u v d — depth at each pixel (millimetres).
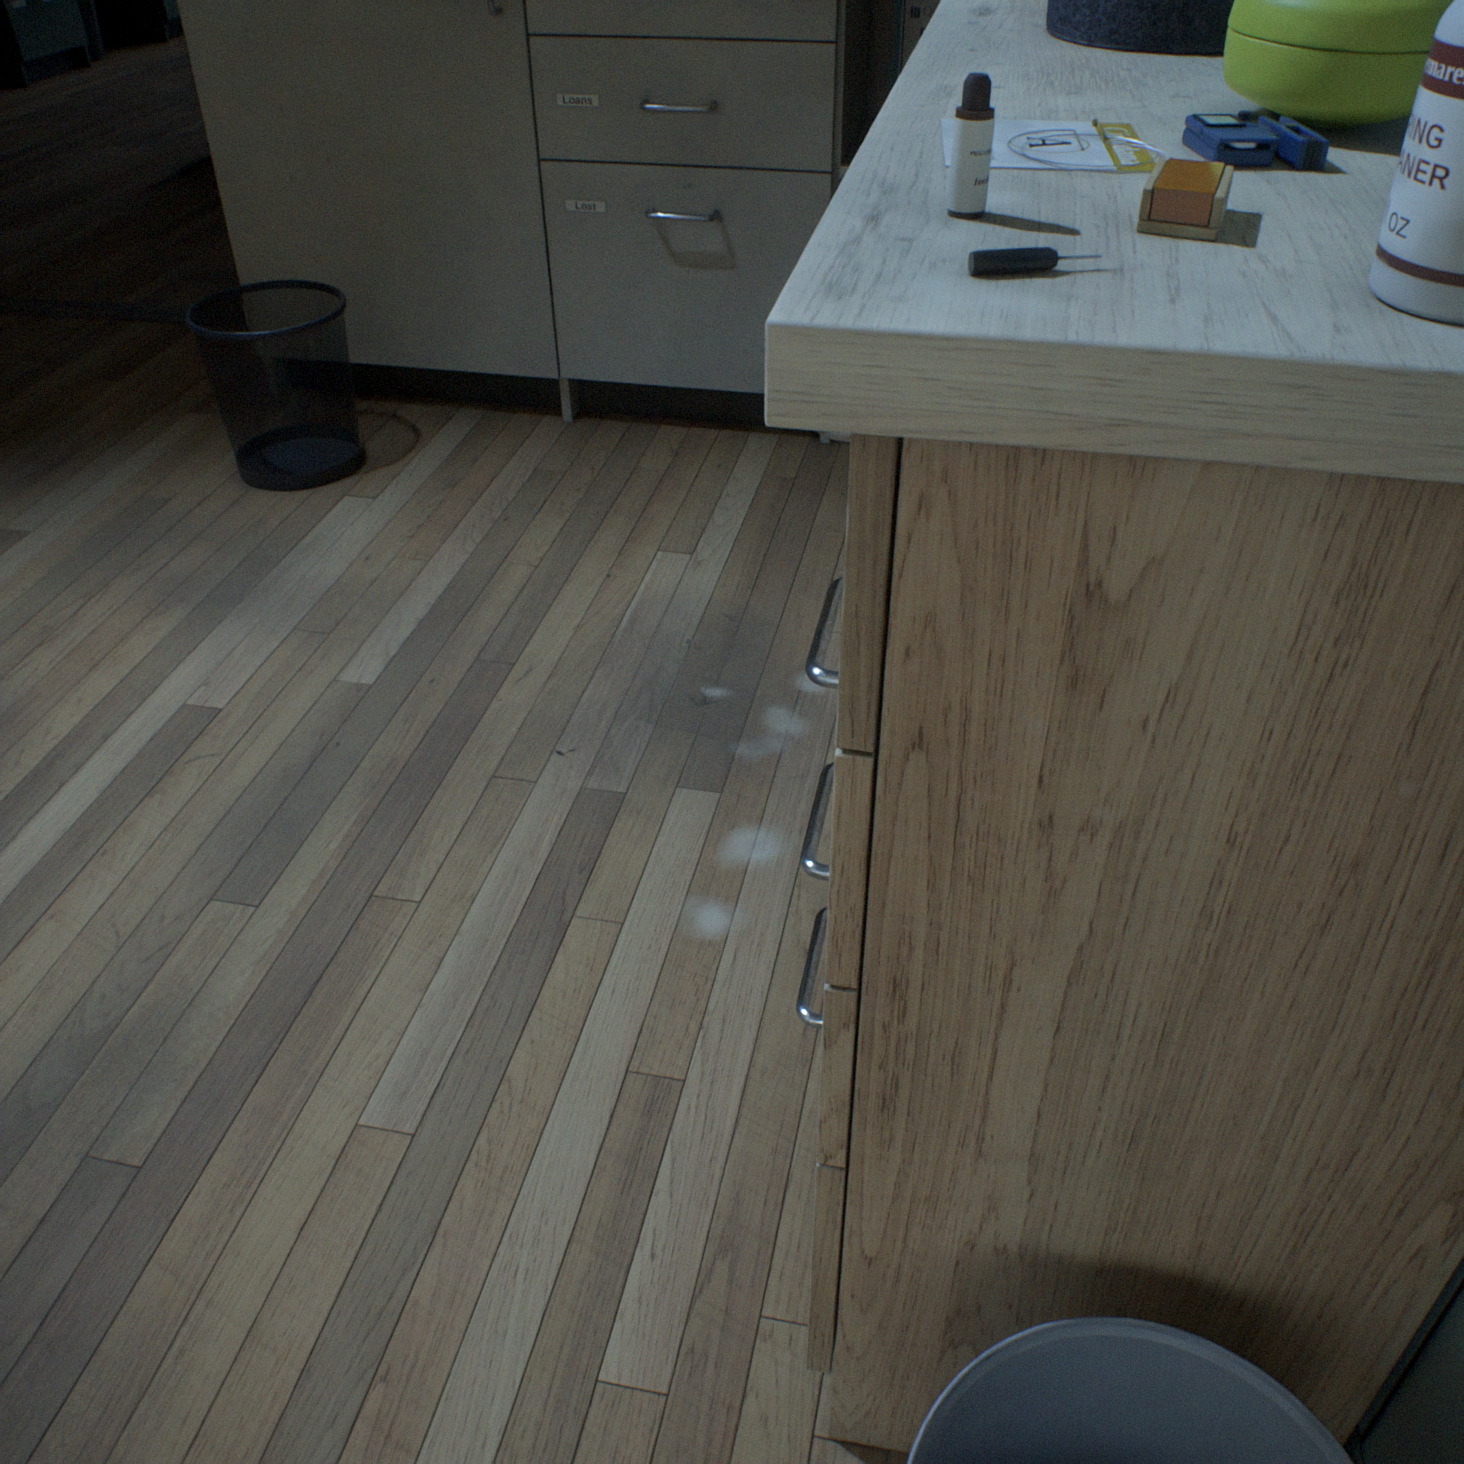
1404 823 533
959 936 626
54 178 3967
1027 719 541
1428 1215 678
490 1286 1070
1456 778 515
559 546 2065
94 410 2512
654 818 1535
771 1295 1062
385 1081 1236
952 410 451
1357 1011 601
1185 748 534
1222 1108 660
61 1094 1224
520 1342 1031
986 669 530
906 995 659
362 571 2005
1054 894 597
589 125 2095
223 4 2092
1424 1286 715
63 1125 1196
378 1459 958
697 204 2136
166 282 3126
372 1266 1084
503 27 2029
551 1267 1083
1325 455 434
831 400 458
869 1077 704
